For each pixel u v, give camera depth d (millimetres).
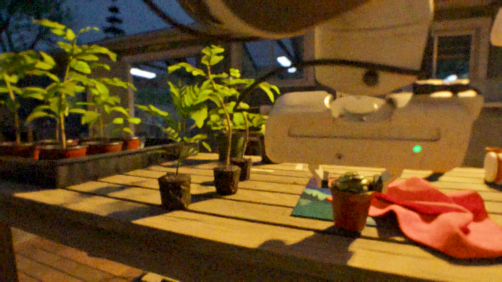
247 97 3470
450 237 230
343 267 215
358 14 155
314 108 230
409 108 207
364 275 209
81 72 4601
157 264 329
